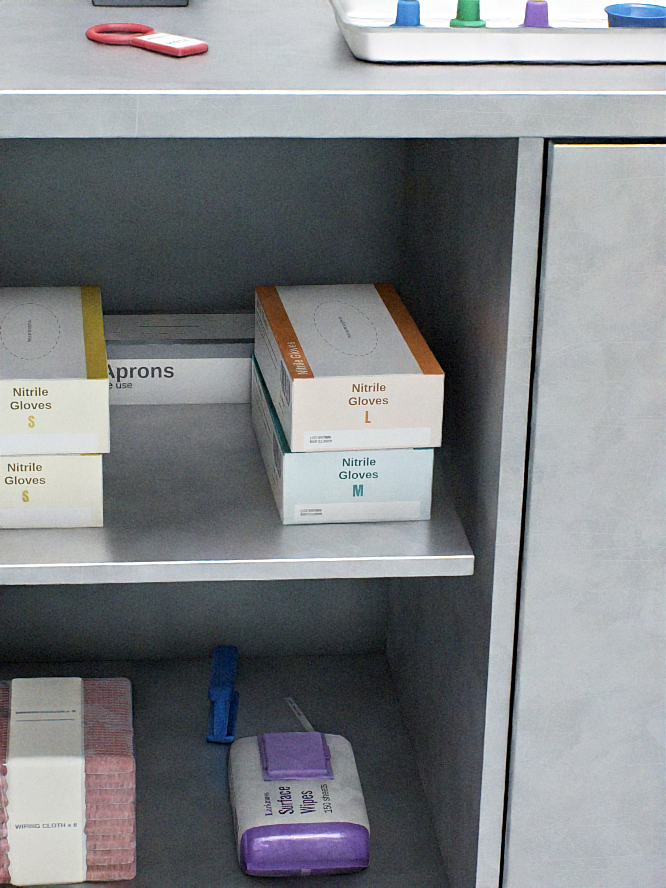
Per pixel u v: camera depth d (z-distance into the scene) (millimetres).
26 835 2037
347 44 1801
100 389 1848
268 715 2366
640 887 1936
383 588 2475
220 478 1995
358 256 2332
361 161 2296
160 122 1649
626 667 1856
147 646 2471
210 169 2283
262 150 2281
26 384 1839
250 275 2328
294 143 2282
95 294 2042
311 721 2357
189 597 2455
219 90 1647
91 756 2028
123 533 1882
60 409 1850
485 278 1850
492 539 1836
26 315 1984
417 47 1732
